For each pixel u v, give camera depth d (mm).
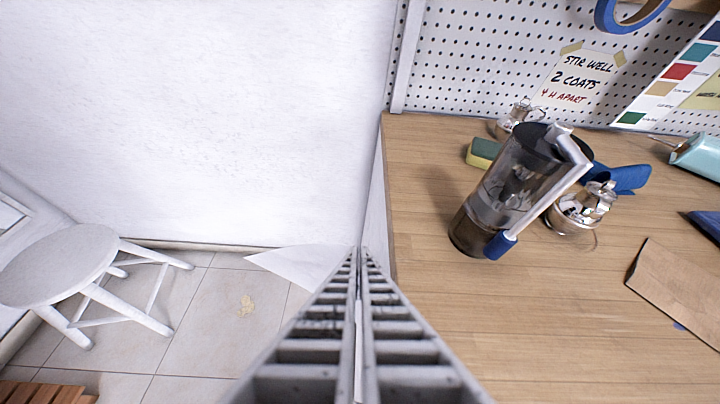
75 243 740
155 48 505
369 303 81
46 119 647
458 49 488
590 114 589
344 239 1107
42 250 714
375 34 477
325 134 664
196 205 936
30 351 874
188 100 596
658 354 243
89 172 807
